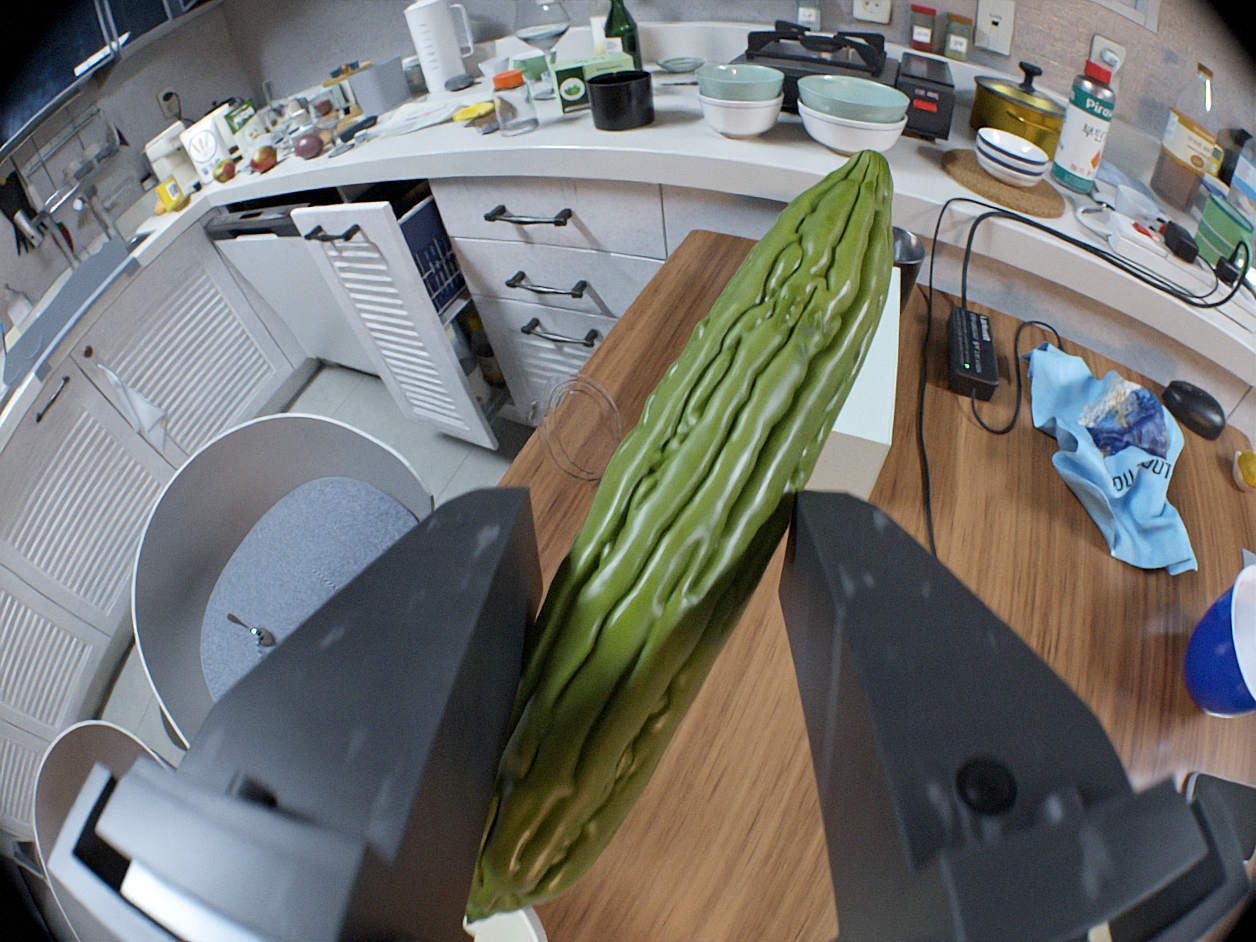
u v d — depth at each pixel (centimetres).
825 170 52.6
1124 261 41.0
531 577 10.1
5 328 77.4
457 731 5.9
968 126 63.9
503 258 89.2
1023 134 55.0
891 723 5.3
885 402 34.7
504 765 8.4
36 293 86.5
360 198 95.3
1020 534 35.5
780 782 28.8
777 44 71.2
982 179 49.7
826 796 6.5
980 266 52.9
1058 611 31.5
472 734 6.5
